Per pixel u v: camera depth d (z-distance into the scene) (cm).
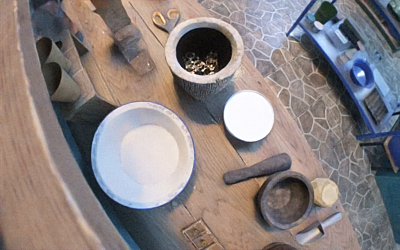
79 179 7.8
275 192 38.9
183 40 37.9
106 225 7.5
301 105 137.8
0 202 6.1
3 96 6.8
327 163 132.1
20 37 7.6
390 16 57.5
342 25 118.5
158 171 40.6
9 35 7.4
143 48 44.6
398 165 99.4
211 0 149.3
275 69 141.2
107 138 36.6
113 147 38.8
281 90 138.8
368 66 111.1
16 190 6.2
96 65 43.4
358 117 138.5
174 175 38.8
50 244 6.0
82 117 34.3
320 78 141.9
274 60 142.3
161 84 43.4
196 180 40.6
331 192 35.0
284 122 43.0
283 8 151.2
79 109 31.2
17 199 6.2
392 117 140.5
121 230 36.6
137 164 40.6
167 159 41.0
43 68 23.8
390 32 144.5
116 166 38.7
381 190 126.7
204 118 42.5
